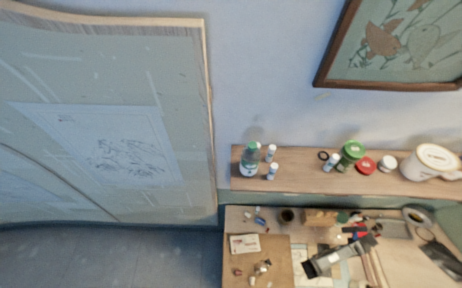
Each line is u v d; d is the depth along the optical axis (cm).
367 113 80.8
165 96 68.3
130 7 52.4
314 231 153.5
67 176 118.0
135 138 86.9
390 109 78.7
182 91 66.4
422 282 141.0
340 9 51.6
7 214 172.1
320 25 55.0
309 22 54.5
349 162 86.2
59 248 222.0
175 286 207.3
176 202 146.9
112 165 105.8
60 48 55.4
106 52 56.0
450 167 82.7
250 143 77.5
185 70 60.2
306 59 63.2
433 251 148.2
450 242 153.4
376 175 93.1
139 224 218.6
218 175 126.0
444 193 89.9
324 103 77.3
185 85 64.5
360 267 142.4
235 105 79.1
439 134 89.9
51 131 84.2
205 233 232.2
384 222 157.1
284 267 141.6
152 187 127.1
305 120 84.9
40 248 222.6
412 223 156.8
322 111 80.6
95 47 54.9
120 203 151.2
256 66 65.5
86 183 124.9
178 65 58.9
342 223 147.8
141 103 71.1
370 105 77.4
